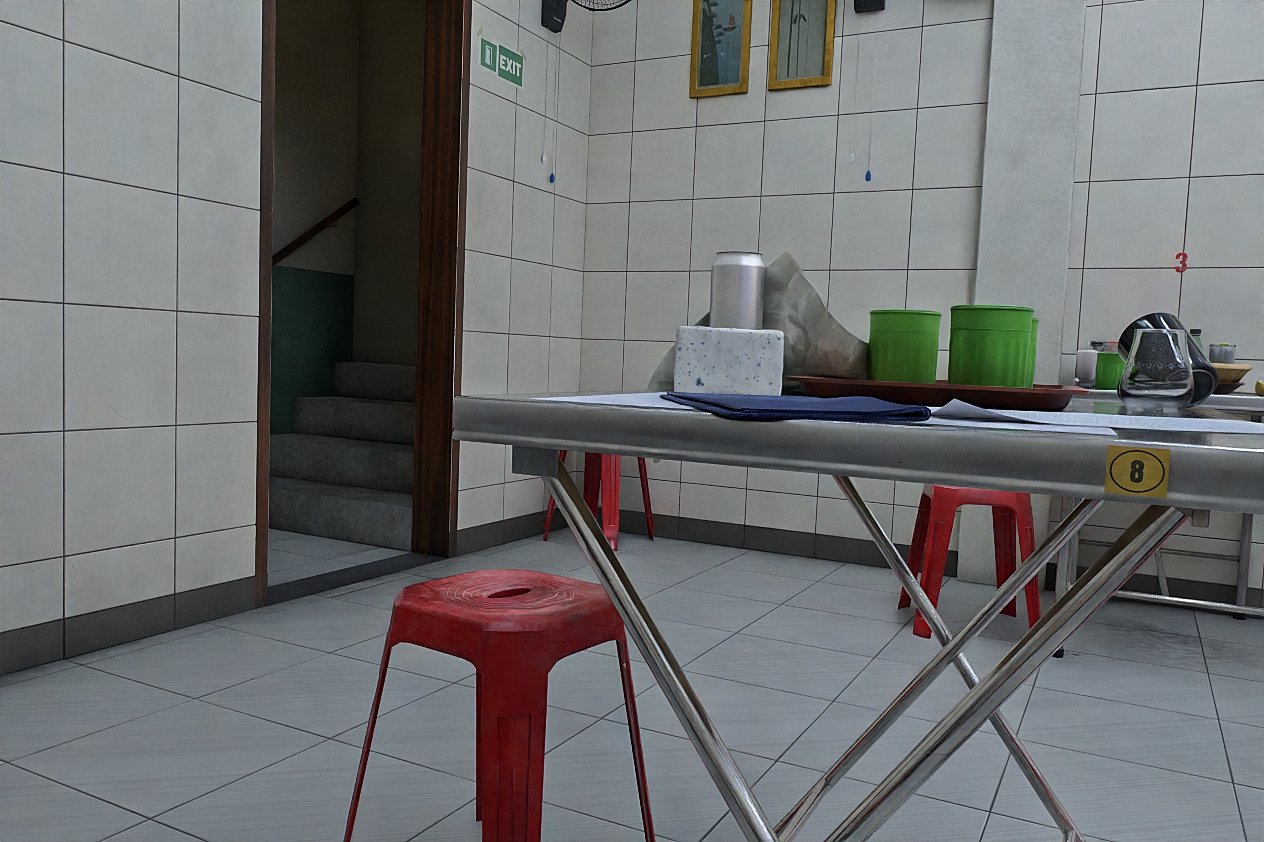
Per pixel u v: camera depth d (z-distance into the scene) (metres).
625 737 2.008
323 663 2.397
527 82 3.894
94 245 2.344
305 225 4.713
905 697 1.410
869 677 2.457
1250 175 3.183
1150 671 2.601
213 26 2.595
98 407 2.381
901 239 3.718
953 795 1.795
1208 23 3.219
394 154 4.867
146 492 2.513
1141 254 3.340
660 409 0.700
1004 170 3.478
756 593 3.300
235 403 2.742
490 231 3.745
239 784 1.725
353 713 2.078
